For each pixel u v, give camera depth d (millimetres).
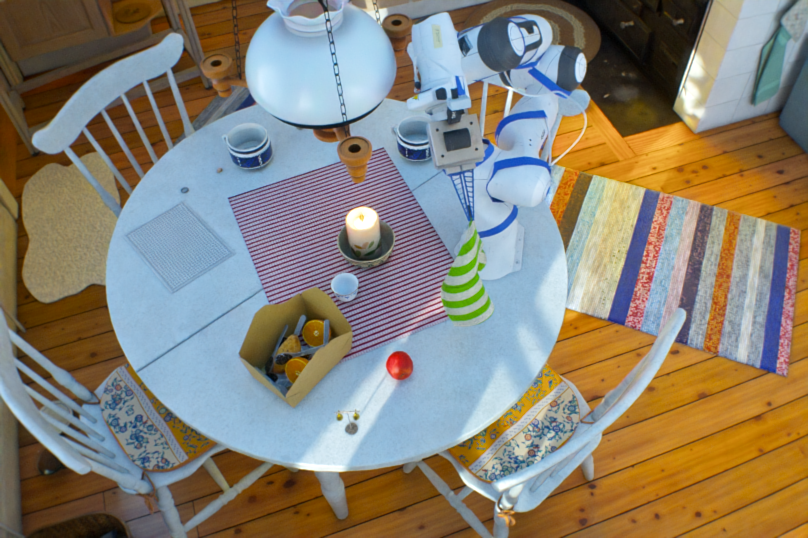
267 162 2044
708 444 2272
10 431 2295
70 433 1636
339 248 1776
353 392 1600
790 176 3012
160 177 2050
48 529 2024
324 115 1248
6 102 2953
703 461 2237
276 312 1606
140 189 2021
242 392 1608
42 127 3131
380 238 1784
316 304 1635
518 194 1505
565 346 2515
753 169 3043
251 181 2030
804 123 3045
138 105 3416
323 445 1523
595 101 3345
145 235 1908
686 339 2514
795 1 2719
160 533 2138
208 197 1995
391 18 1463
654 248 2776
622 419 2336
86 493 2219
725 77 2949
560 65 1601
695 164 3069
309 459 1504
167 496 1866
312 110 1240
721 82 2967
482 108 2223
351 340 1618
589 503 2166
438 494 2195
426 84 1269
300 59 1211
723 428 2305
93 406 1927
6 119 3378
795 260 2721
